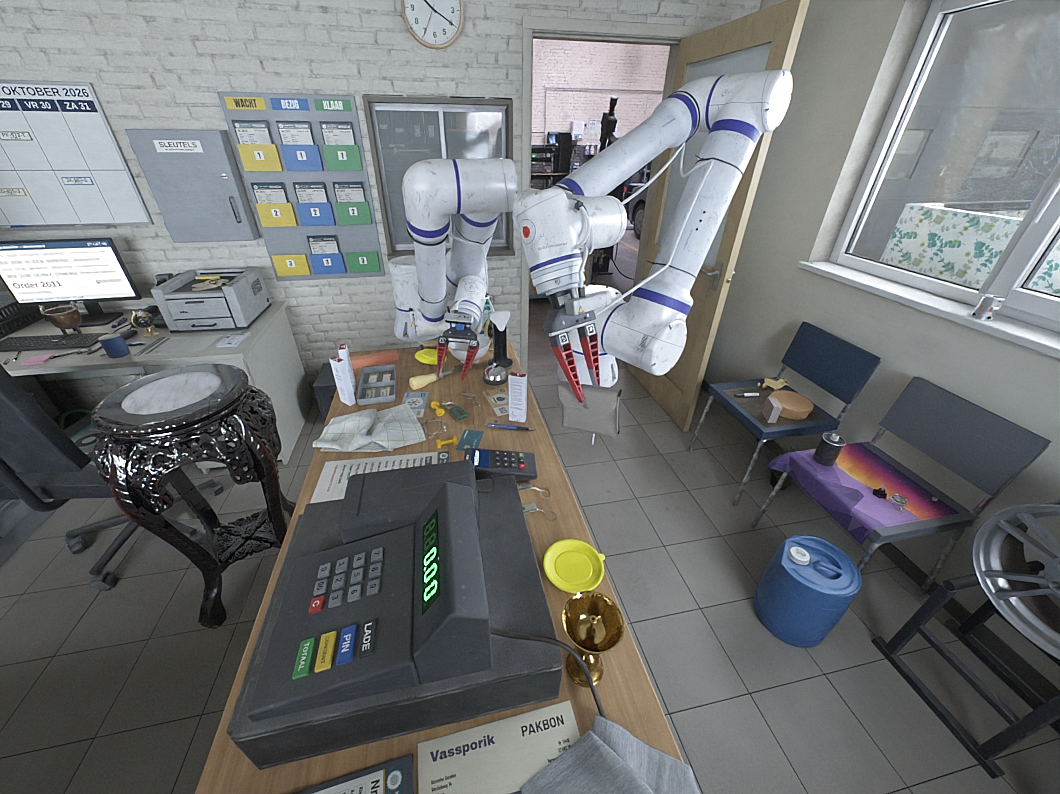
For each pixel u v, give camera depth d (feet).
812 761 4.128
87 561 5.975
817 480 5.285
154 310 7.418
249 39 6.353
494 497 2.501
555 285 2.415
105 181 6.847
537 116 32.698
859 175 6.382
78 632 5.130
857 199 6.486
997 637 4.954
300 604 1.834
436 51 6.870
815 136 6.642
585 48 31.032
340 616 1.748
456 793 1.625
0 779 3.969
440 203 3.140
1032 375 4.450
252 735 1.513
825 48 6.340
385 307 8.921
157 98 6.488
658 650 5.003
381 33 6.611
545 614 1.892
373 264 8.311
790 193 7.206
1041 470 4.455
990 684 4.728
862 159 6.257
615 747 1.720
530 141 7.823
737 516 6.784
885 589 5.708
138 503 4.068
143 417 3.950
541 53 30.656
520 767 1.693
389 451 3.378
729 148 3.178
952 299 5.412
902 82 5.730
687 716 4.438
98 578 5.480
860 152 6.193
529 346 12.194
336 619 1.740
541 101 32.236
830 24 6.229
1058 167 4.394
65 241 6.685
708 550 6.219
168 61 6.298
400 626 1.660
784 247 7.441
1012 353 4.589
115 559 6.006
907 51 5.585
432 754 1.726
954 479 5.241
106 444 4.035
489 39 6.923
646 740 1.775
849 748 4.219
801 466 5.509
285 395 8.005
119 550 6.136
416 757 1.721
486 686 1.682
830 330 6.715
